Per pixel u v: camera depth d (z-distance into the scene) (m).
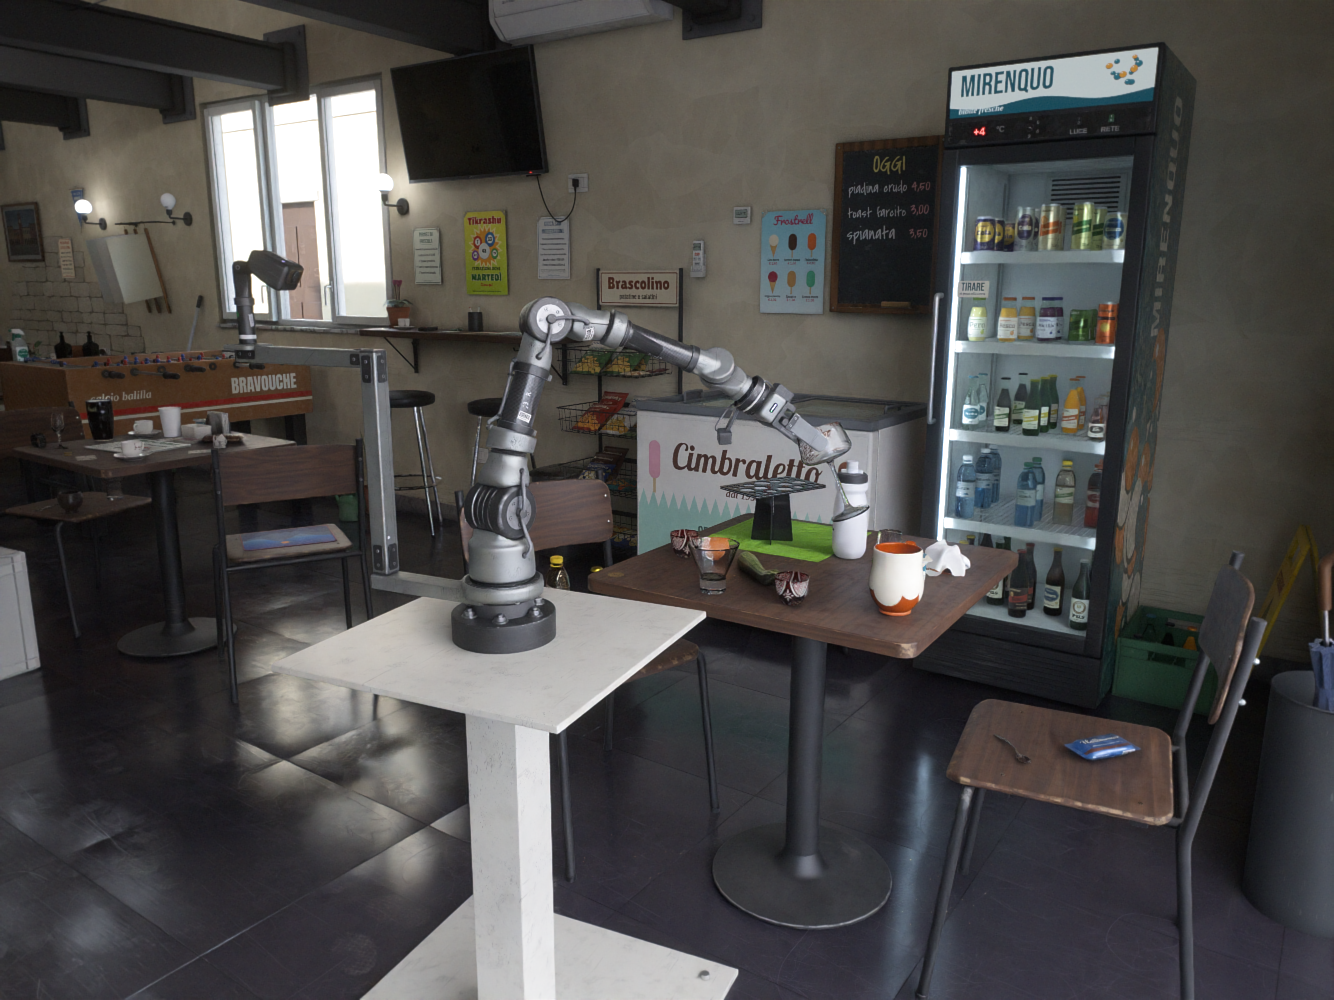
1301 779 2.029
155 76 6.236
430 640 1.600
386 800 2.584
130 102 6.180
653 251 4.524
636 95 4.430
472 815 1.664
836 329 4.073
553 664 1.502
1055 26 3.408
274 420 6.461
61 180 7.503
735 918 2.111
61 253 7.678
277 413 5.872
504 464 1.543
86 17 4.787
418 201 5.341
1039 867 2.299
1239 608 1.717
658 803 2.575
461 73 4.802
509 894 1.664
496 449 1.551
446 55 5.041
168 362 5.473
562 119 4.690
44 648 3.638
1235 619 1.722
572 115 4.652
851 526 2.106
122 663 3.499
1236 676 1.533
